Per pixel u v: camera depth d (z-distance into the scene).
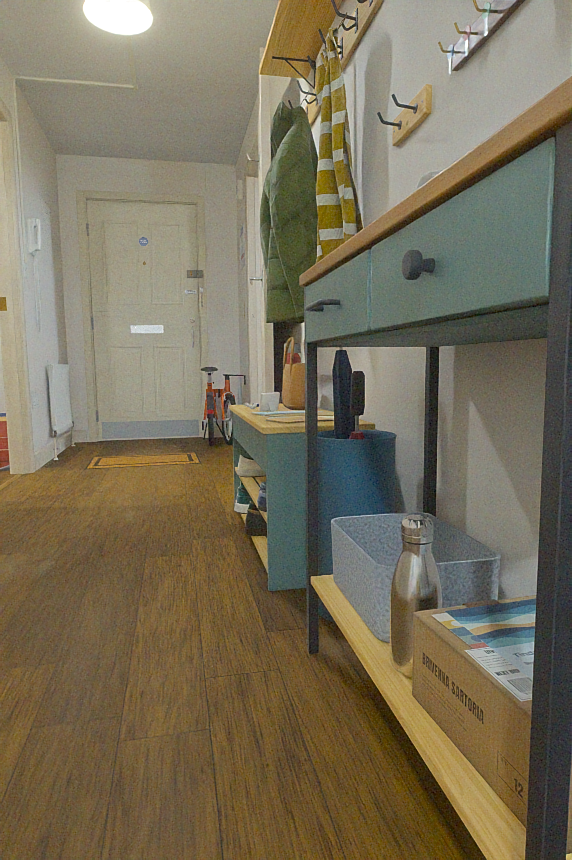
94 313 4.623
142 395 4.767
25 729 0.953
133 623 1.345
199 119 3.842
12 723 0.970
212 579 1.619
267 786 0.817
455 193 0.523
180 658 1.180
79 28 2.800
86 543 1.967
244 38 2.902
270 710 0.998
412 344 1.025
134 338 4.708
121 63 3.126
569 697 0.412
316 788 0.812
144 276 4.668
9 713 0.998
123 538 2.020
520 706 0.525
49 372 3.810
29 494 2.753
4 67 3.088
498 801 0.561
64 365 4.167
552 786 0.418
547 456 0.402
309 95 2.231
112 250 4.591
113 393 4.725
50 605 1.454
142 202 4.599
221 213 4.732
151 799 0.795
